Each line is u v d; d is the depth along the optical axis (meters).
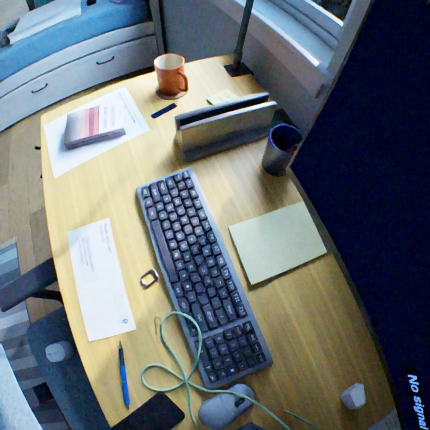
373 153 0.203
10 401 0.406
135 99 0.633
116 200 0.519
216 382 0.383
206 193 0.530
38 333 0.635
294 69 0.541
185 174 0.517
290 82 0.599
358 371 0.396
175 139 0.581
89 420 0.542
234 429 0.359
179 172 0.526
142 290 0.453
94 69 1.509
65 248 0.476
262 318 0.440
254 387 0.391
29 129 1.523
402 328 0.223
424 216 0.167
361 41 0.154
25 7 1.210
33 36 1.119
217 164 0.558
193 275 0.445
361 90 0.184
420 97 0.130
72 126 0.561
